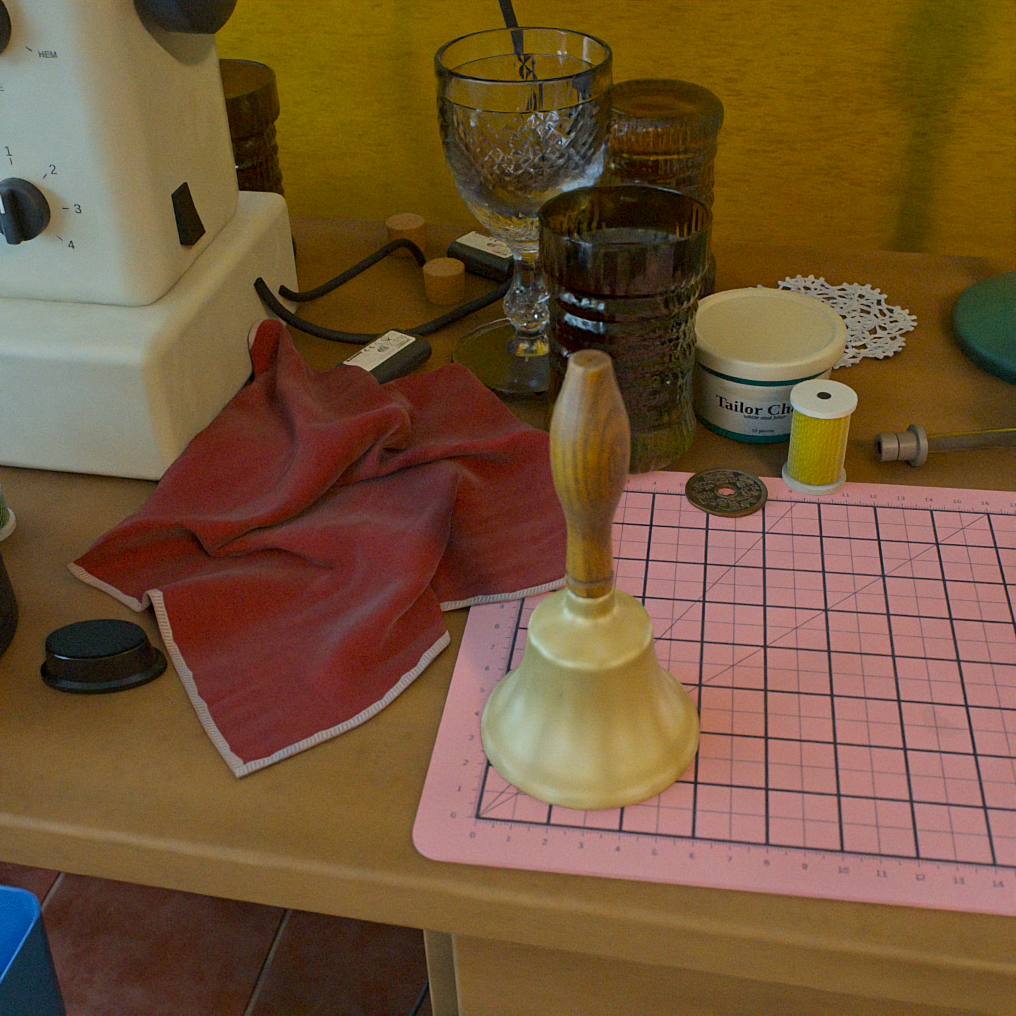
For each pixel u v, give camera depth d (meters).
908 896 0.433
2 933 1.110
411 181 0.918
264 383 0.687
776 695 0.510
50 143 0.579
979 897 0.432
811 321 0.655
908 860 0.445
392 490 0.602
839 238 0.880
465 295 0.793
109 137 0.575
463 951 0.492
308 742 0.499
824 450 0.602
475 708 0.509
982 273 0.798
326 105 0.897
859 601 0.554
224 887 0.471
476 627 0.547
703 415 0.665
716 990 0.476
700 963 0.442
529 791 0.471
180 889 0.477
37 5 0.541
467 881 0.447
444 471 0.605
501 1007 0.509
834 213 0.871
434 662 0.535
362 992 1.271
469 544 0.587
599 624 0.456
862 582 0.563
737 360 0.623
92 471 0.642
